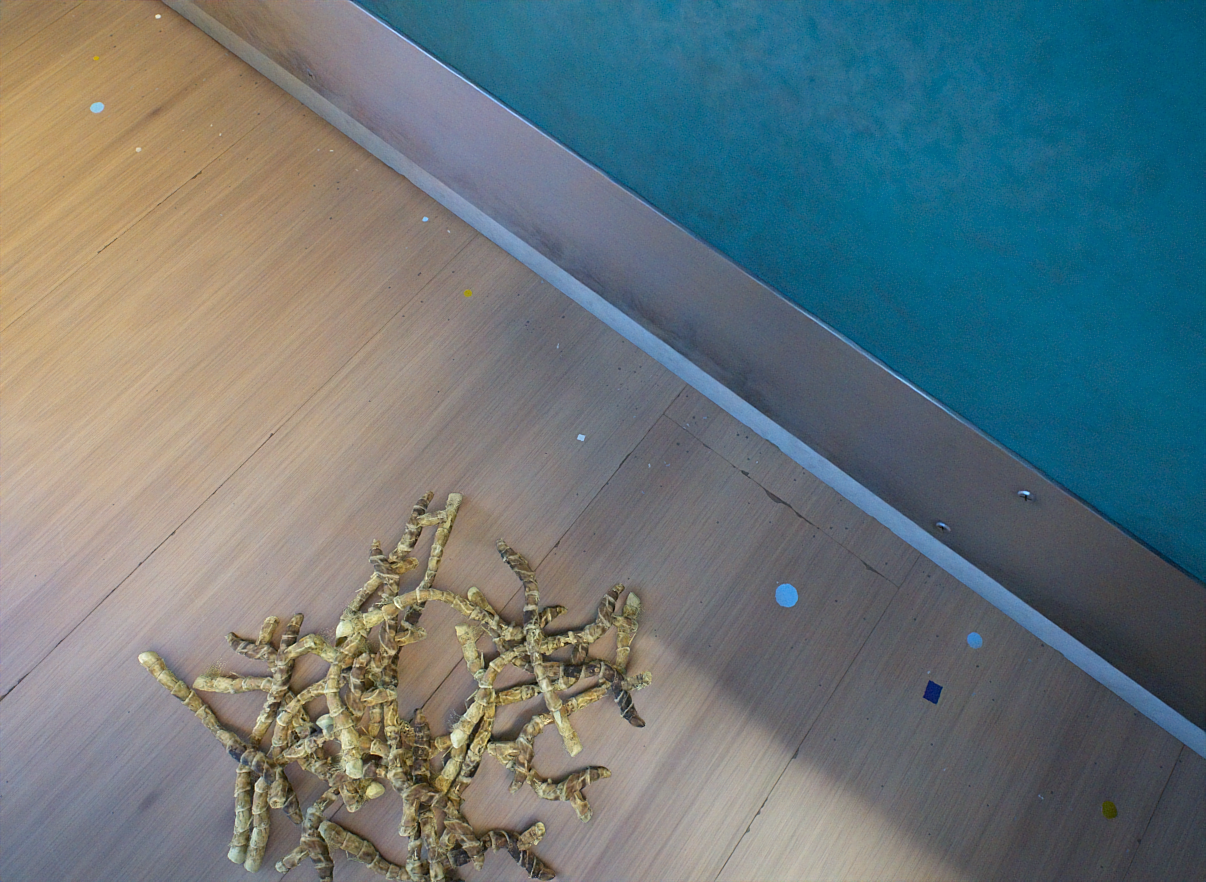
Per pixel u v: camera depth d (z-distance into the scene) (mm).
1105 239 176
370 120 399
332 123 528
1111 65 146
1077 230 179
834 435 338
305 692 384
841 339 275
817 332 281
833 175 216
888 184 205
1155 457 222
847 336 275
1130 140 154
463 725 379
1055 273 193
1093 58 147
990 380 242
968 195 191
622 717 386
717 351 348
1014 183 180
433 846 363
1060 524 277
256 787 372
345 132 525
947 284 221
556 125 290
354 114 406
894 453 316
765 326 302
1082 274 188
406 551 415
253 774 383
